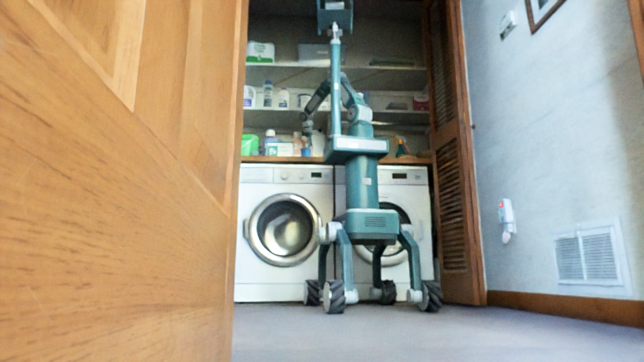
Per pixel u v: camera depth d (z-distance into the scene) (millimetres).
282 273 2477
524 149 1984
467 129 2258
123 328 223
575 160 1620
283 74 3290
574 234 1582
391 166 2675
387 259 2490
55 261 156
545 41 1830
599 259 1486
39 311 147
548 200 1790
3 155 126
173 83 310
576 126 1617
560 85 1720
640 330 1264
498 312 1848
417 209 2621
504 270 2163
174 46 311
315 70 3227
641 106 1319
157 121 274
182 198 344
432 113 2621
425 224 2602
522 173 1999
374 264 2322
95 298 189
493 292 2261
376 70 3229
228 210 639
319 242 2126
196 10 399
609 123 1449
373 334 1127
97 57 202
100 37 203
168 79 297
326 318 1567
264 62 3233
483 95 2435
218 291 545
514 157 2075
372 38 3709
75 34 181
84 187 176
